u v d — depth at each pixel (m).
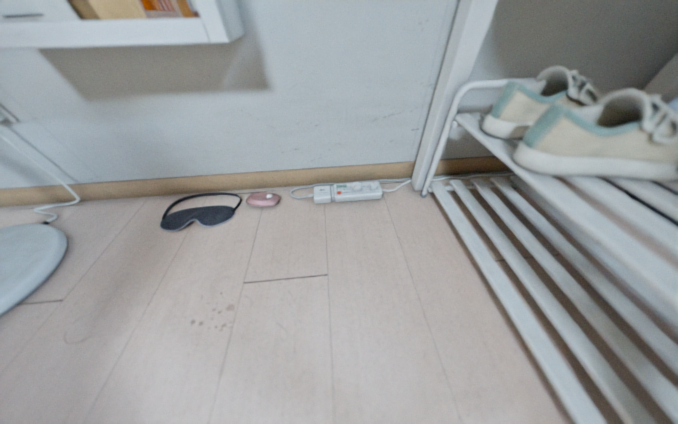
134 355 0.359
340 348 0.363
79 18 0.290
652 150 0.262
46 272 0.455
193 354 0.359
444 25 0.428
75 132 0.506
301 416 0.304
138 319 0.400
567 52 0.486
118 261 0.490
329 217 0.580
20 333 0.386
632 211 0.247
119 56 0.413
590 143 0.260
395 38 0.436
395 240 0.522
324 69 0.463
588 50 0.487
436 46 0.453
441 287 0.436
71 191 0.588
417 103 0.536
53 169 0.568
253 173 0.631
